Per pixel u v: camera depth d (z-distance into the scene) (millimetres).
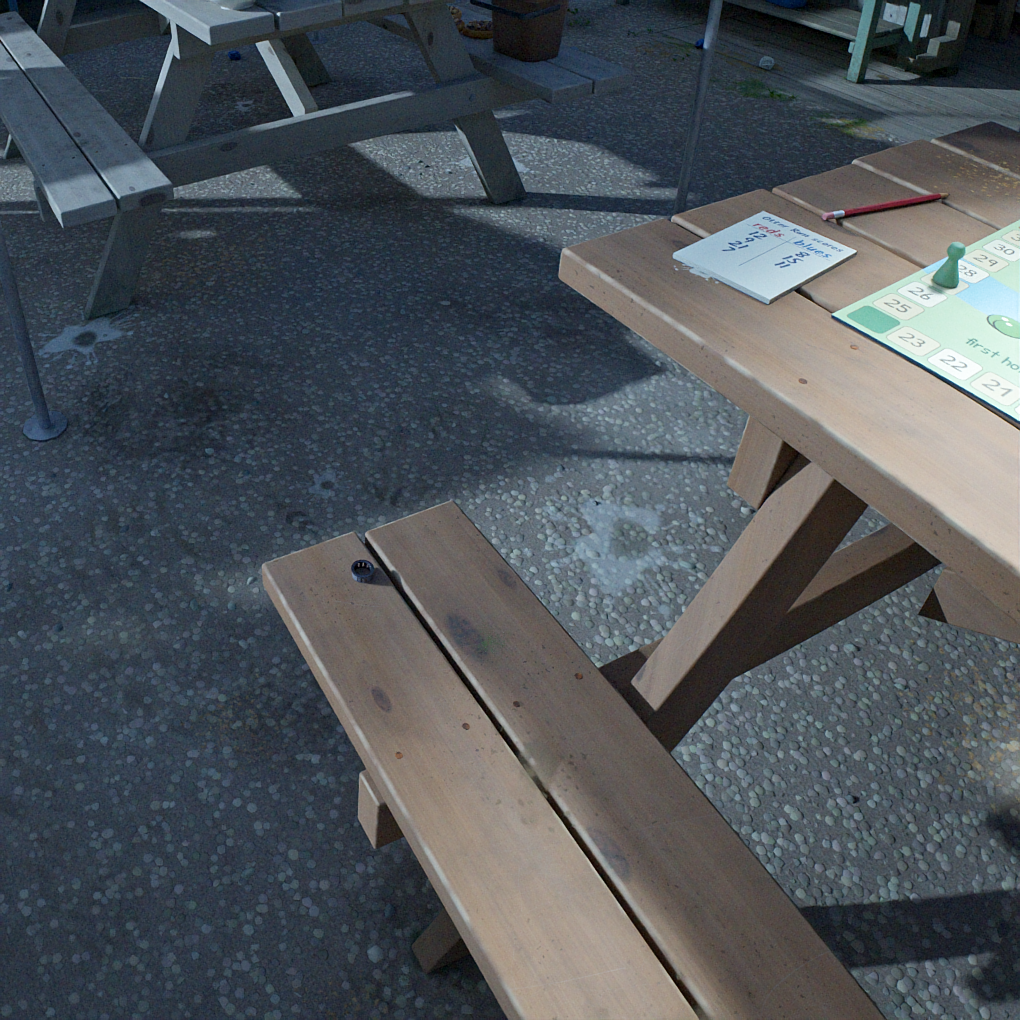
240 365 2033
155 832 1186
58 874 1153
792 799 1081
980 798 1020
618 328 1964
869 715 1152
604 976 609
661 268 833
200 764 1261
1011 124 2577
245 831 1171
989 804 1010
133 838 1182
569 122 2911
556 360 1901
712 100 2940
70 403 1998
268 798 1205
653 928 631
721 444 1630
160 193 1840
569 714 790
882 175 938
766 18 3603
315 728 1283
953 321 704
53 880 1147
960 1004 833
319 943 1041
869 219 859
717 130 2741
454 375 1906
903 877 968
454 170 2712
